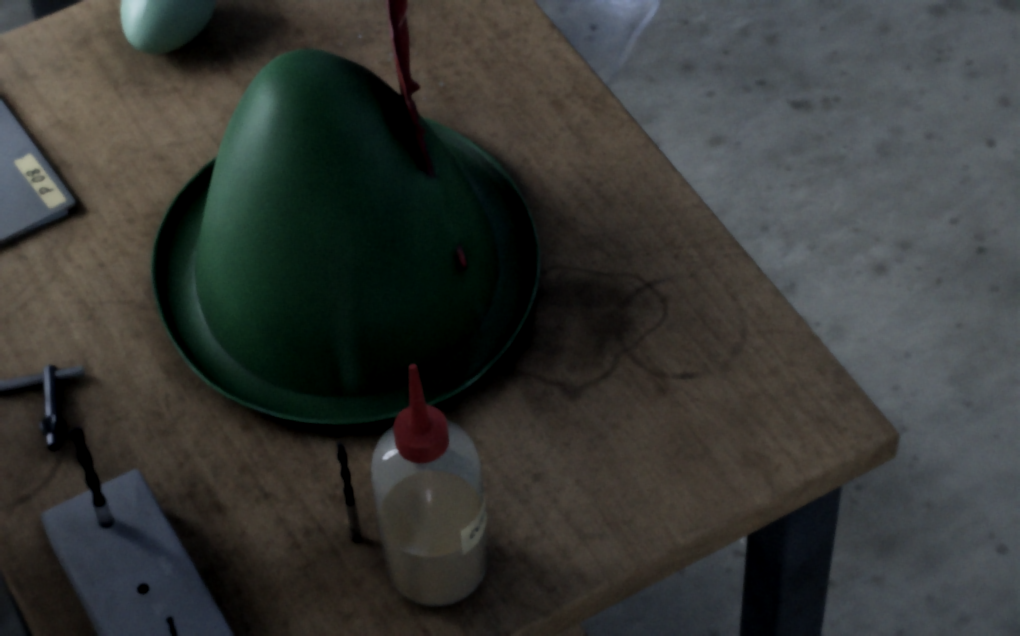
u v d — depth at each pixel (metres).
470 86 1.466
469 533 1.179
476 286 1.336
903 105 2.518
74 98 1.475
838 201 2.437
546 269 1.369
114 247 1.395
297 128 1.280
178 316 1.353
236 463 1.292
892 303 2.349
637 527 1.253
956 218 2.415
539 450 1.288
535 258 1.359
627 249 1.376
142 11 1.455
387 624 1.223
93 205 1.417
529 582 1.235
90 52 1.500
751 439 1.286
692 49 2.586
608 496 1.267
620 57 2.584
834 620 2.122
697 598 2.143
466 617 1.223
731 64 2.569
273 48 1.495
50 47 1.505
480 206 1.369
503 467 1.282
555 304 1.352
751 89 2.544
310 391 1.311
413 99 1.461
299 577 1.243
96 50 1.501
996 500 2.195
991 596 2.130
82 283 1.379
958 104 2.516
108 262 1.388
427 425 1.131
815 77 2.551
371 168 1.284
